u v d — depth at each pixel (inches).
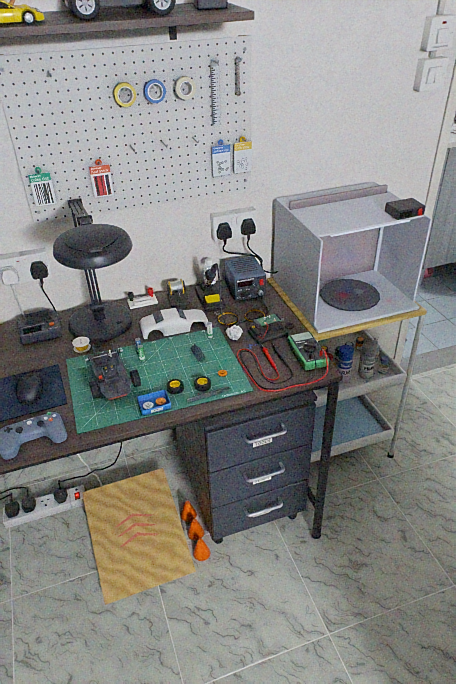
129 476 84.77
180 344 62.78
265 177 69.14
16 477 83.08
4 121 56.00
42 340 63.86
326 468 66.83
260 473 67.42
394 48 65.45
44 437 52.01
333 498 80.71
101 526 75.44
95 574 72.23
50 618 67.92
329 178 72.35
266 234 73.94
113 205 63.70
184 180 64.87
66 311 68.90
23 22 46.64
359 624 66.47
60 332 64.08
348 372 76.13
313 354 57.21
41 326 64.12
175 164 63.43
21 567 73.33
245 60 59.63
